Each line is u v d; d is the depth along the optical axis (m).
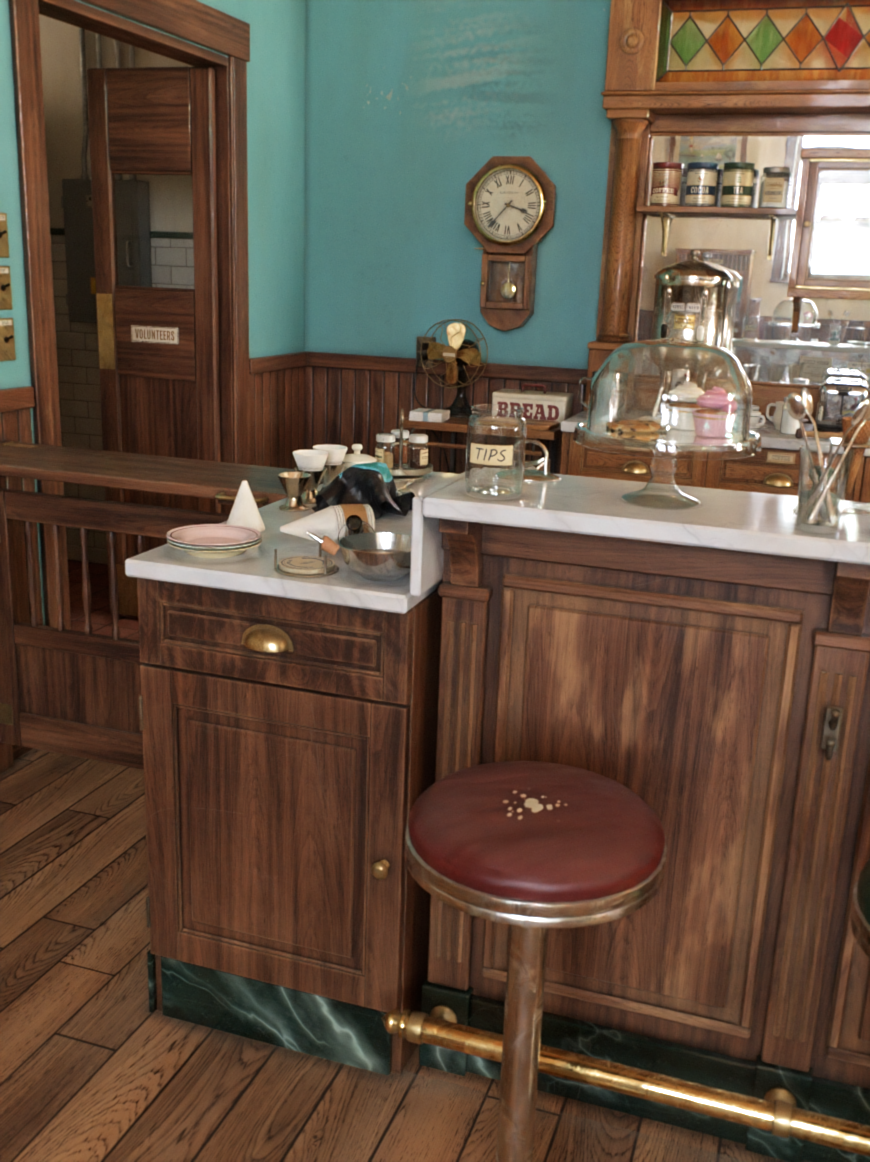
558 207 4.332
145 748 2.044
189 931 2.117
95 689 3.016
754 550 1.589
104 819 2.958
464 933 2.003
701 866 1.840
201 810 2.040
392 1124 1.944
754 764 1.777
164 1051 2.101
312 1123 1.939
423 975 2.129
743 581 1.702
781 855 1.803
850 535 1.583
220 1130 1.916
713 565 1.710
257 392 4.445
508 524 1.697
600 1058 1.977
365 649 1.853
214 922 2.092
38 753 3.333
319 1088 2.022
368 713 1.878
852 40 3.857
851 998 1.819
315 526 2.021
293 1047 2.113
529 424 4.169
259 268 4.349
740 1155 1.905
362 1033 2.053
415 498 1.740
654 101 3.946
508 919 1.297
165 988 2.179
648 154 4.141
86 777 3.192
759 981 1.868
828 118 3.921
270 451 4.614
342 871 1.973
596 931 1.930
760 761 1.773
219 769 2.005
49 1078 2.021
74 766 3.257
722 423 1.688
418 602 1.838
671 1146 1.919
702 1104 1.733
